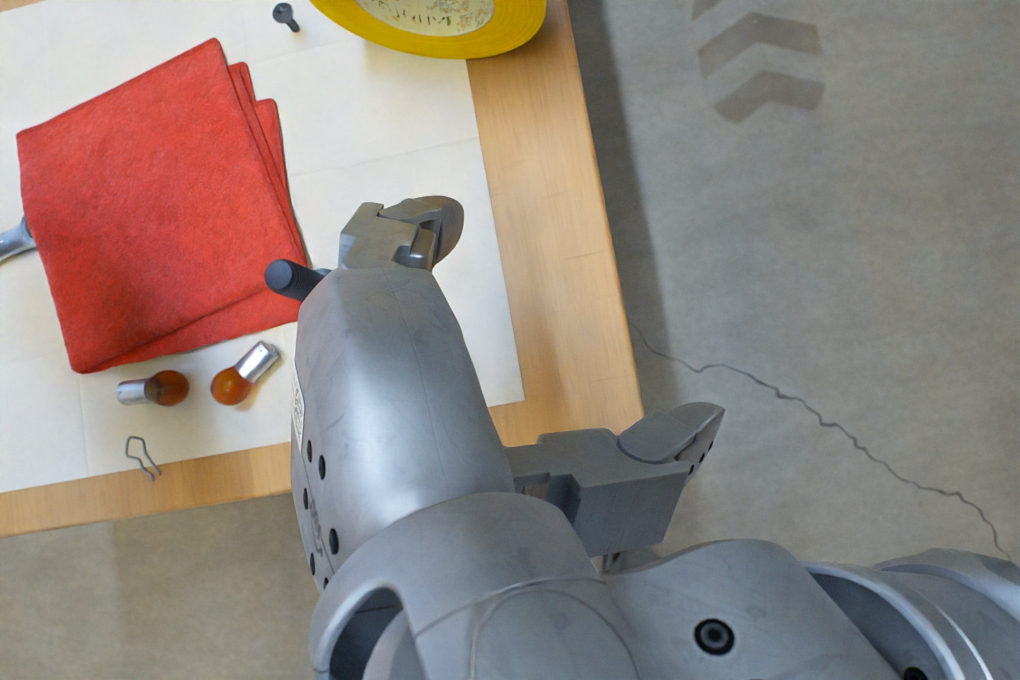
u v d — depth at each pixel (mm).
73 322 429
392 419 142
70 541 1371
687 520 1234
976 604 150
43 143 448
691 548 134
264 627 1309
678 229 1278
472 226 417
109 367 432
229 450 424
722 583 124
